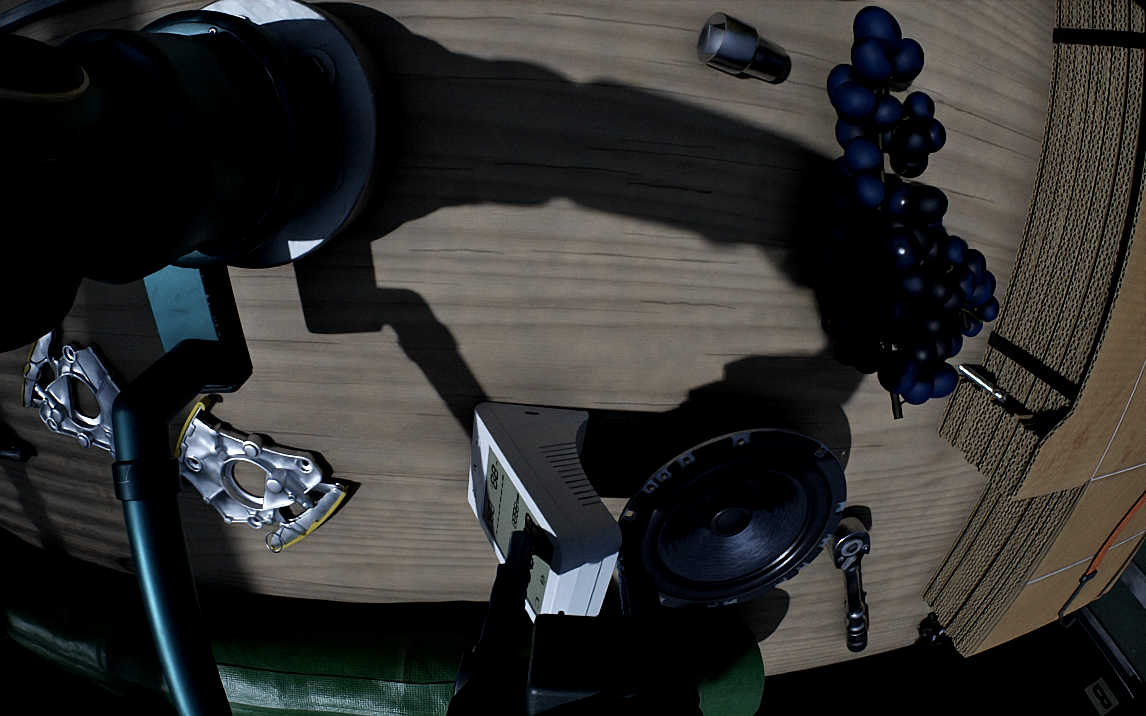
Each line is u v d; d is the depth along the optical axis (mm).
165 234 145
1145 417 283
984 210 313
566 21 257
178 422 349
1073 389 269
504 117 278
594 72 270
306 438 360
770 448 303
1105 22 198
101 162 94
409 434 362
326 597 437
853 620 469
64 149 81
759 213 309
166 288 215
